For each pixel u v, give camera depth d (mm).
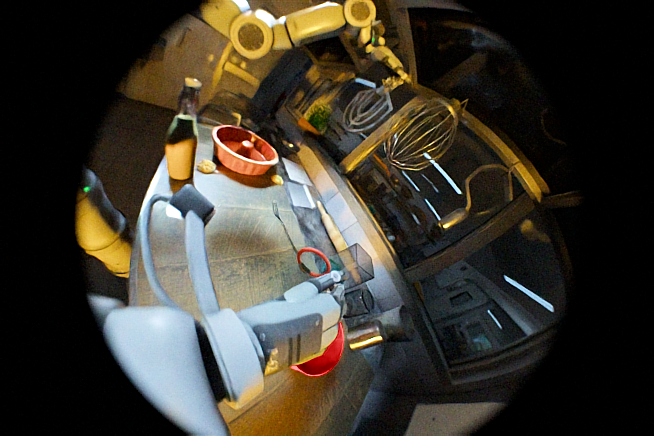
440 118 254
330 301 73
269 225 322
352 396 151
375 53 116
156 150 499
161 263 98
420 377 307
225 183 274
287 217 395
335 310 70
